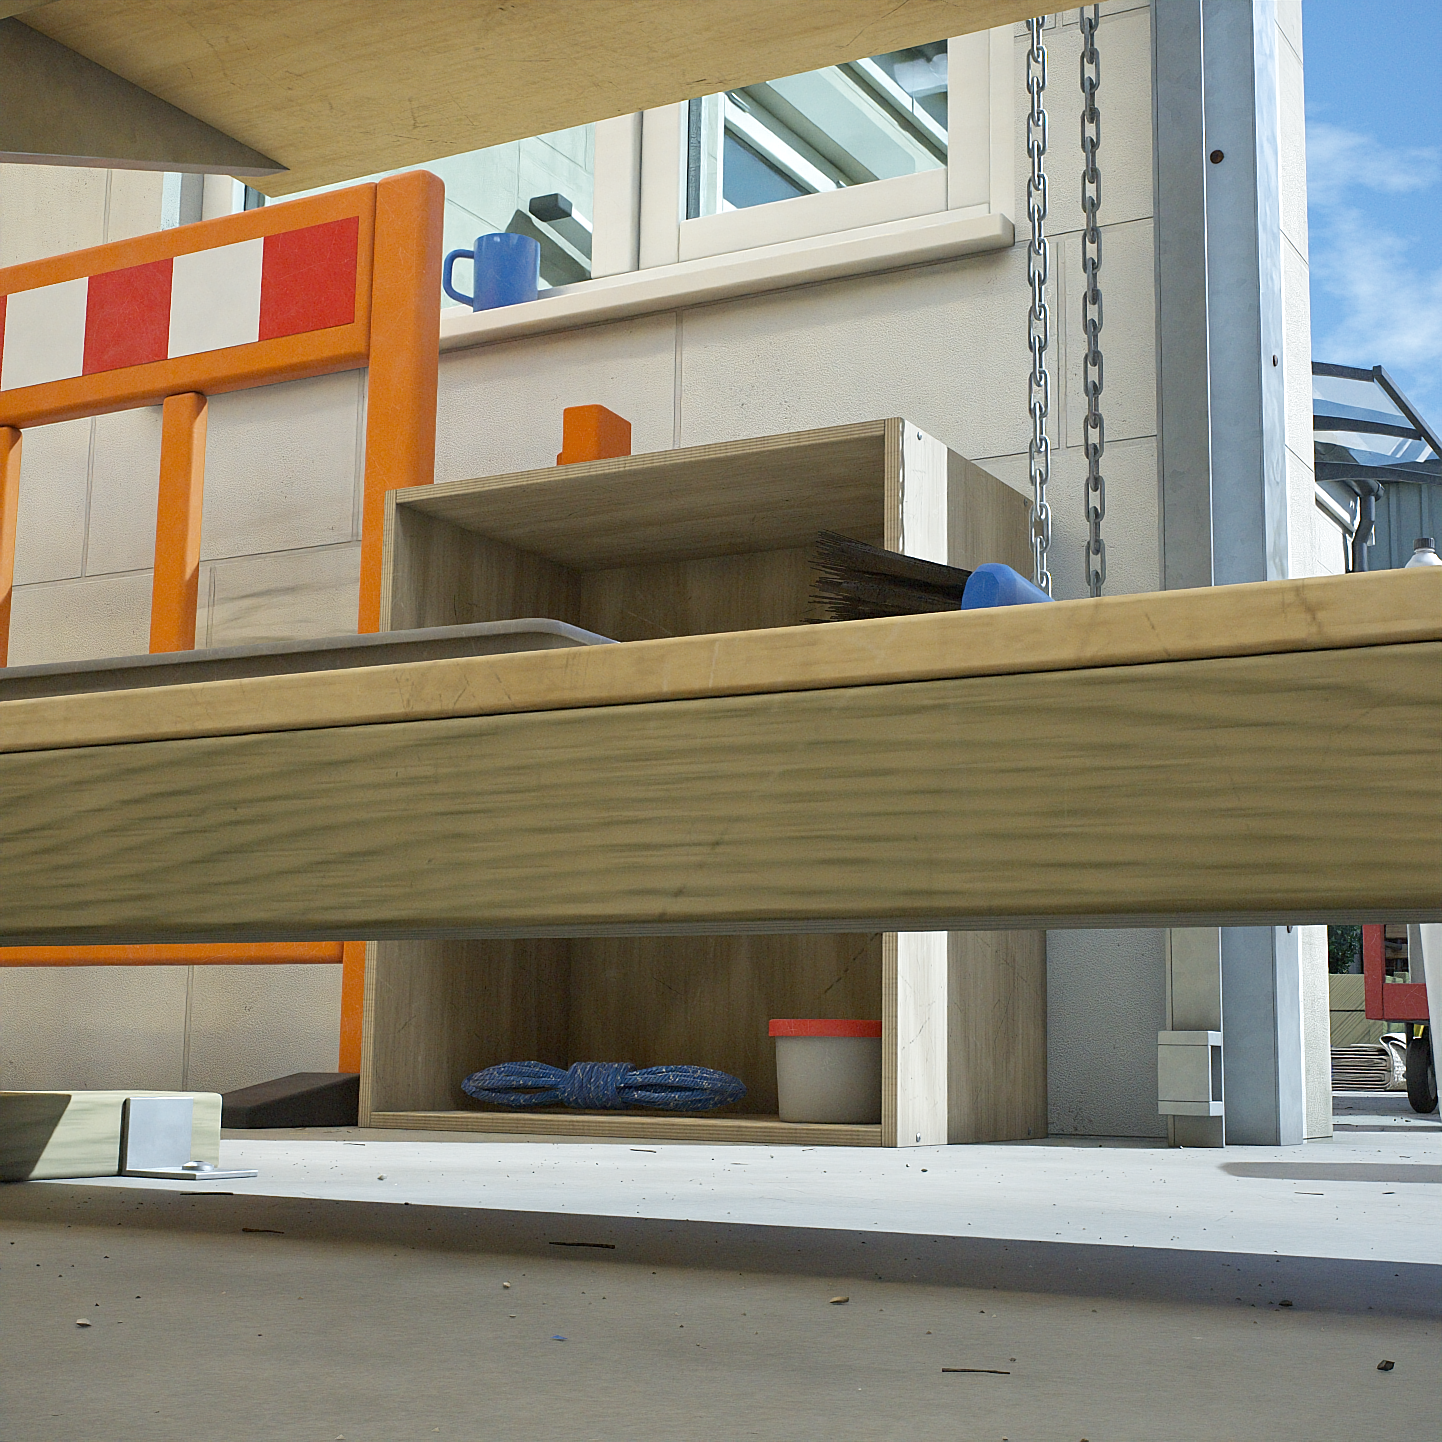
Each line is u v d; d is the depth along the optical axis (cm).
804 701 64.5
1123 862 58.8
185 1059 258.9
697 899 65.3
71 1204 95.9
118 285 246.8
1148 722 59.1
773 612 226.4
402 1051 206.1
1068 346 215.1
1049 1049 205.5
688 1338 53.3
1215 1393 45.7
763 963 220.9
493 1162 140.1
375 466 223.4
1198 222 199.2
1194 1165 152.2
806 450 190.0
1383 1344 54.3
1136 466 209.7
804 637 64.8
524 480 203.3
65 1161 114.3
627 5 108.4
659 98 118.9
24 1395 42.8
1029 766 60.6
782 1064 190.1
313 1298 60.6
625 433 214.9
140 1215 90.1
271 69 116.1
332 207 232.2
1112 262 214.2
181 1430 39.2
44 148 112.0
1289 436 213.3
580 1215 94.2
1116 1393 45.4
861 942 215.8
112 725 78.5
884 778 62.8
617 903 66.7
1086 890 59.3
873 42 111.9
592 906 67.1
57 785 79.5
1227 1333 56.0
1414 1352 52.8
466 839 69.9
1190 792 58.2
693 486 202.6
